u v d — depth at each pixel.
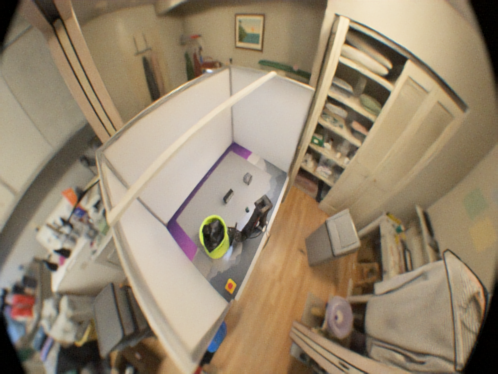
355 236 0.919
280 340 1.088
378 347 0.363
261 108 1.194
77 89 0.283
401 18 0.333
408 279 0.373
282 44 1.434
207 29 1.855
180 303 0.300
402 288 0.398
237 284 0.873
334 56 0.652
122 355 0.668
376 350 0.363
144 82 1.929
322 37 0.788
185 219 1.136
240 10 1.410
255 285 1.430
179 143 0.392
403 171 0.829
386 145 0.870
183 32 2.133
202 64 2.192
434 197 0.600
